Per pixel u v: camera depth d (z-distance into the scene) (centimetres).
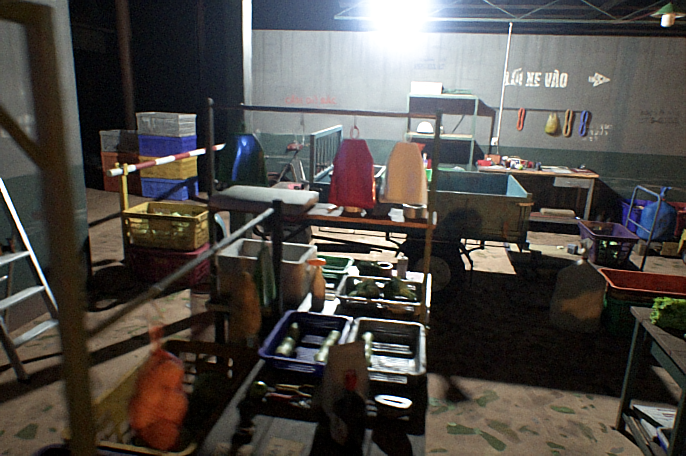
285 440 144.0
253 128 782.6
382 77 728.7
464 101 716.0
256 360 214.1
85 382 90.2
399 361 187.6
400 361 187.8
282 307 232.4
